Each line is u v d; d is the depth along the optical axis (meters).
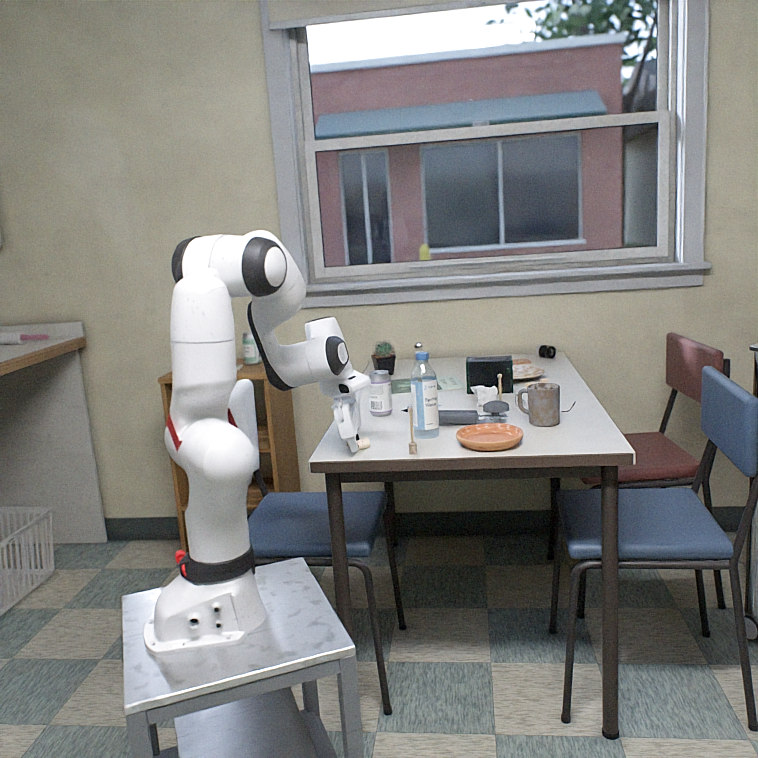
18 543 3.240
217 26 2.704
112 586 2.782
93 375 3.057
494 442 1.665
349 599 1.823
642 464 2.308
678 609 2.352
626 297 2.733
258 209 2.828
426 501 2.999
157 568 2.905
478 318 2.816
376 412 2.046
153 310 2.966
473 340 2.836
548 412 1.838
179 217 2.872
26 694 2.153
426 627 2.353
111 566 2.952
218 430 1.222
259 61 2.712
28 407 3.093
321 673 1.246
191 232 2.879
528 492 2.938
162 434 3.076
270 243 1.271
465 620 2.377
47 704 2.099
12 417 3.112
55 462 3.133
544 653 2.171
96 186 2.886
